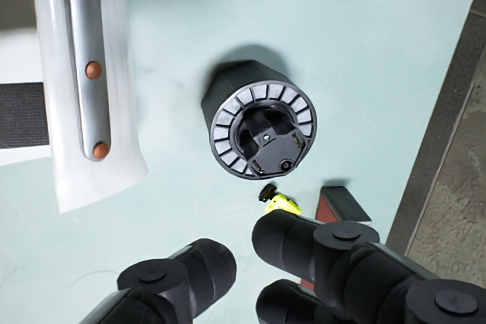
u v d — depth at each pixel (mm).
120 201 361
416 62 361
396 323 89
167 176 360
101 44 203
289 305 131
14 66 287
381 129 384
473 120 1121
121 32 223
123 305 109
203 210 383
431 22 348
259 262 425
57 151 208
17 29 278
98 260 383
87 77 201
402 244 1374
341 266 106
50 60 194
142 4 295
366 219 362
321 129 371
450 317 82
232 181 376
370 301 96
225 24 313
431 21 347
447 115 1201
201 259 132
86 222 363
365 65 352
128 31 235
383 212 430
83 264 382
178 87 327
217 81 319
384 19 338
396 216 1405
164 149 348
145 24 302
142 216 372
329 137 376
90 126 209
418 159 1310
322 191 396
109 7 210
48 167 334
